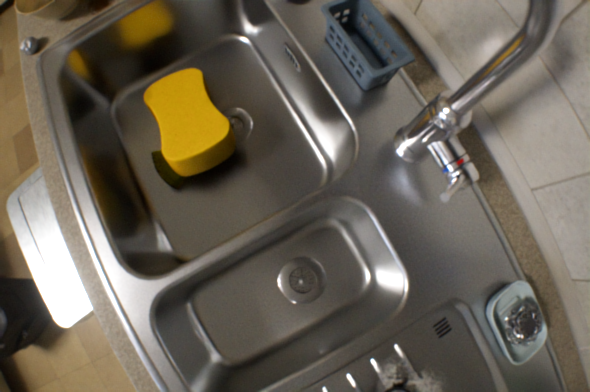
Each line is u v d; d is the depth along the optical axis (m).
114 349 0.337
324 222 0.493
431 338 0.367
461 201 0.386
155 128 0.560
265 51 0.556
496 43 0.306
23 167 1.251
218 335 0.459
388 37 0.365
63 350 1.126
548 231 0.364
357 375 0.356
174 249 0.524
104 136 0.485
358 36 0.416
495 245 0.379
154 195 0.539
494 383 0.357
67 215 0.361
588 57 0.208
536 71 0.275
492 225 0.383
